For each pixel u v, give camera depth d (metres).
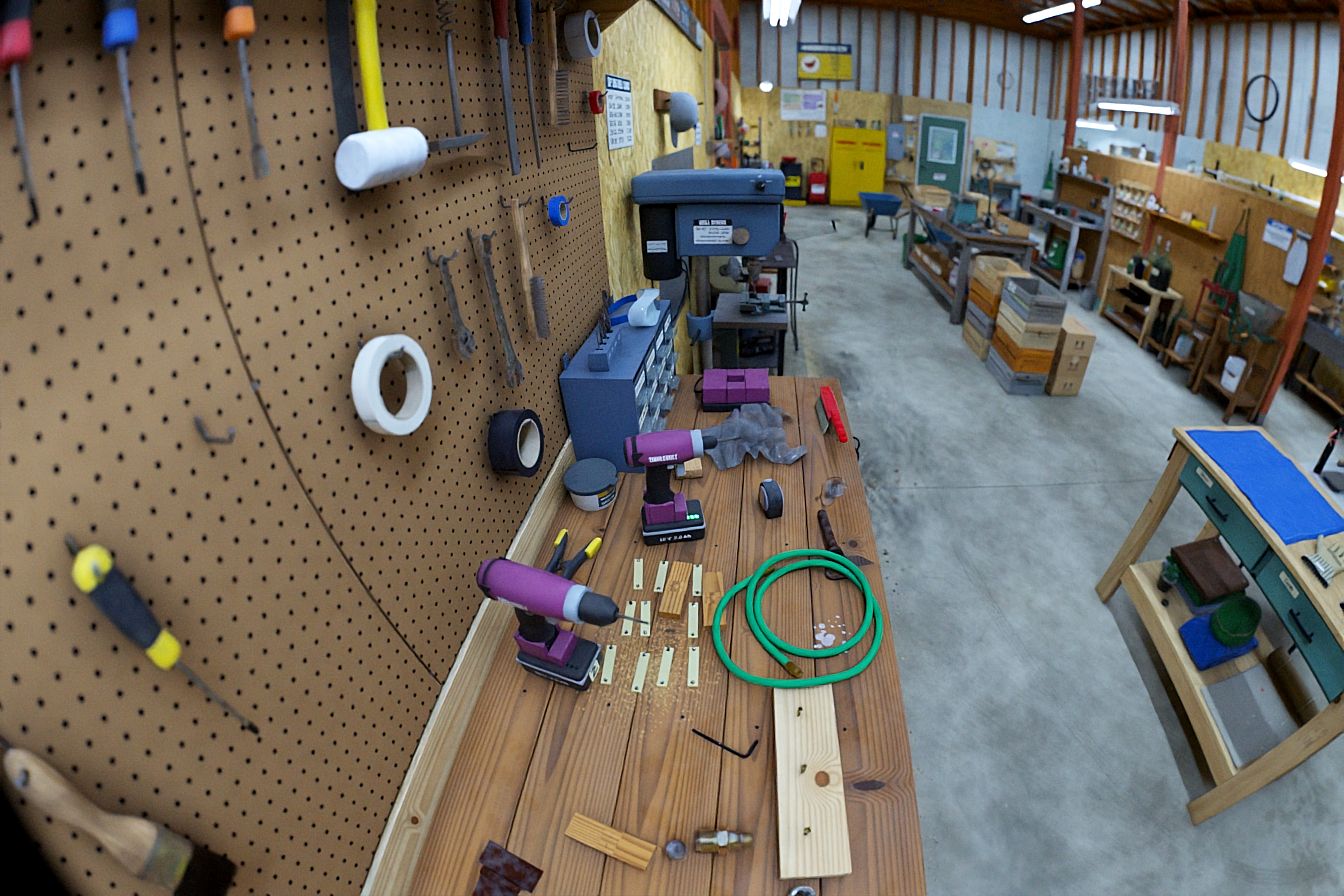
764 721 0.656
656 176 1.524
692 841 0.494
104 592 0.135
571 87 0.992
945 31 7.985
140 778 0.123
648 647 0.774
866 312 4.501
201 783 0.178
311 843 0.265
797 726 0.614
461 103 0.599
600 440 1.136
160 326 0.216
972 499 2.324
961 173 9.463
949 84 8.571
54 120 0.087
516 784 0.544
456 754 0.569
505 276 0.808
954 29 7.876
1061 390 3.147
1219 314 2.973
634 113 1.619
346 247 0.429
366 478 0.479
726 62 5.948
